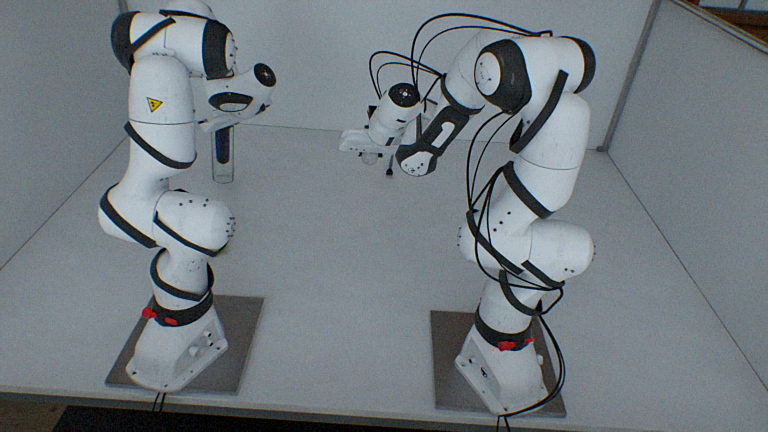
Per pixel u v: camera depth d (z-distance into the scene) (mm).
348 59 1977
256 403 1095
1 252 1366
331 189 1783
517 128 934
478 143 2138
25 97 1415
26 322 1228
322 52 1965
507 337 1083
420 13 1872
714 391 1191
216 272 1409
